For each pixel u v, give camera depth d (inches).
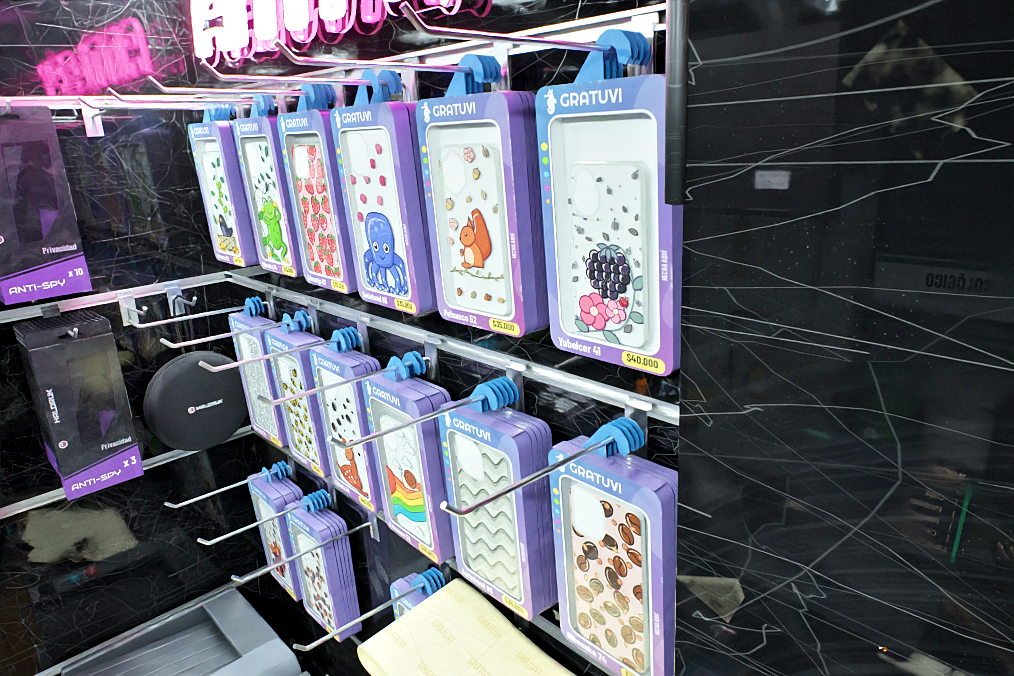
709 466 10.18
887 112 7.37
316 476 42.69
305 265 33.03
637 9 18.61
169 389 42.63
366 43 28.17
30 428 39.84
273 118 32.40
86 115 39.01
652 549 20.36
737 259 9.07
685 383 10.15
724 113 8.73
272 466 44.90
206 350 46.04
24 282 35.11
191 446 44.28
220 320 46.34
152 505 45.35
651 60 18.56
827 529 9.01
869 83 7.43
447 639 27.44
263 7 32.13
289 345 35.80
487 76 21.83
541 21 21.15
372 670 27.46
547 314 23.20
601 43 18.03
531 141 21.32
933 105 7.04
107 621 44.65
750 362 9.28
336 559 39.72
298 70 32.75
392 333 31.98
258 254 37.49
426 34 13.99
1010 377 7.10
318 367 34.26
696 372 9.96
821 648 9.49
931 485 7.92
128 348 42.70
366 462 33.03
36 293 35.56
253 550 50.96
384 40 27.23
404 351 31.57
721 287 9.34
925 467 7.92
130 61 40.12
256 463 49.93
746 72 8.40
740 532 10.05
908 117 7.23
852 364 8.27
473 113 21.54
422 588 33.37
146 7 40.21
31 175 34.44
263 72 35.43
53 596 42.20
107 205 40.58
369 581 40.45
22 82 36.84
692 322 9.81
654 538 20.17
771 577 9.83
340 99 30.46
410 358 29.05
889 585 8.57
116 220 41.04
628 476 20.46
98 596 44.00
